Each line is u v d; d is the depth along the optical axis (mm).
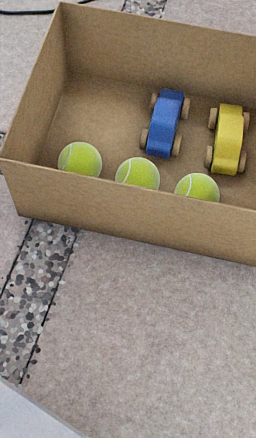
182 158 929
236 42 856
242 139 947
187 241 828
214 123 931
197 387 777
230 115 894
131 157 929
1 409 217
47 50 851
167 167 922
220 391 775
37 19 1063
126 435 749
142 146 915
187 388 776
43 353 794
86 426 753
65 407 763
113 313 820
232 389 776
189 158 930
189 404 767
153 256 860
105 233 868
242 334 809
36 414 216
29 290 835
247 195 901
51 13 1070
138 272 848
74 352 795
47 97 901
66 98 979
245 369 788
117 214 803
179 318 818
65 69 972
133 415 760
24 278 843
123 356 794
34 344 802
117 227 840
